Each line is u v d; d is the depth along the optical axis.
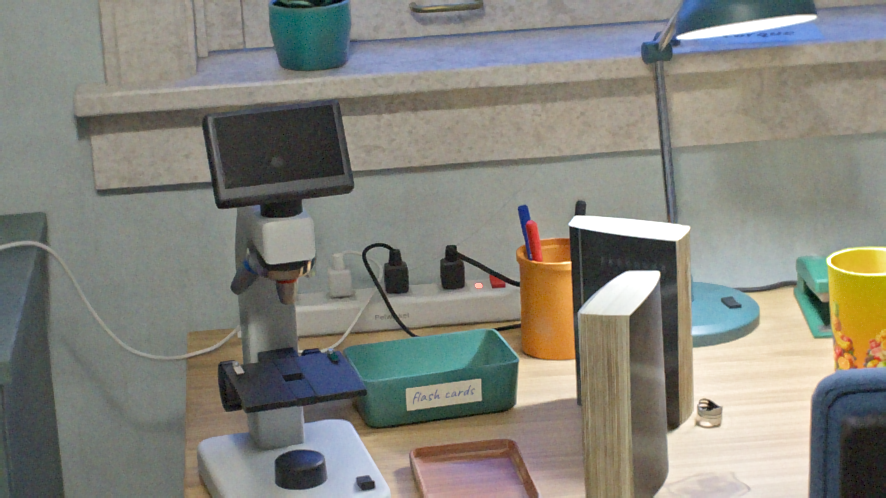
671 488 1.841
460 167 2.282
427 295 2.246
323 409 2.051
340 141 1.733
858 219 2.344
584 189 2.302
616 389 1.754
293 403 1.743
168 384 2.319
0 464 1.849
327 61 2.212
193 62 2.219
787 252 2.347
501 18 2.341
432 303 2.242
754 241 2.339
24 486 1.955
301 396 1.747
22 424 1.976
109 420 2.324
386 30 2.333
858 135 2.316
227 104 2.186
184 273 2.285
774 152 2.312
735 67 2.228
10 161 2.231
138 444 2.336
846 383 1.635
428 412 2.000
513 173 2.289
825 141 2.314
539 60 2.212
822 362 2.105
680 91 2.267
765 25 2.046
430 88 2.202
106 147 2.223
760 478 1.852
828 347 2.143
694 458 1.899
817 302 2.245
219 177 1.705
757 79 2.272
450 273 2.251
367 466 1.836
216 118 1.716
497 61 2.217
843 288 1.973
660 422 1.831
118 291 2.283
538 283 2.127
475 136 2.259
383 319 2.242
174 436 2.337
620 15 2.354
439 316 2.247
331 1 2.206
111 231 2.264
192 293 2.292
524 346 2.166
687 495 1.825
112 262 2.274
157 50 2.201
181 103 2.181
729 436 1.942
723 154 2.307
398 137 2.251
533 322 2.144
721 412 1.969
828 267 1.993
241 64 2.261
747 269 2.348
